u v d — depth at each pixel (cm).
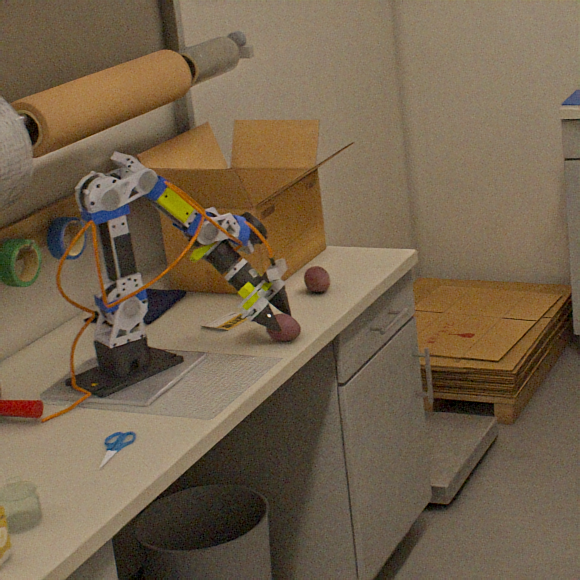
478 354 431.4
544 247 494.6
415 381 348.2
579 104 444.3
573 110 440.1
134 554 340.6
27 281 288.1
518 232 496.8
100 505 223.7
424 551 354.6
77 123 272.0
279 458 319.4
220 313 308.6
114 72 289.9
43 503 226.0
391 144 491.0
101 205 262.8
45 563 207.0
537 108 481.2
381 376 327.4
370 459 322.1
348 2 454.4
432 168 502.1
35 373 282.4
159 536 309.3
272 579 330.2
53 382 276.8
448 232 506.9
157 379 271.2
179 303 317.5
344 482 314.7
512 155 489.4
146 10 341.6
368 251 344.1
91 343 296.7
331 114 443.5
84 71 317.8
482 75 485.2
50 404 266.0
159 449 242.4
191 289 324.4
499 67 482.1
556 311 464.5
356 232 463.6
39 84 302.3
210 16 370.8
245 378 270.6
